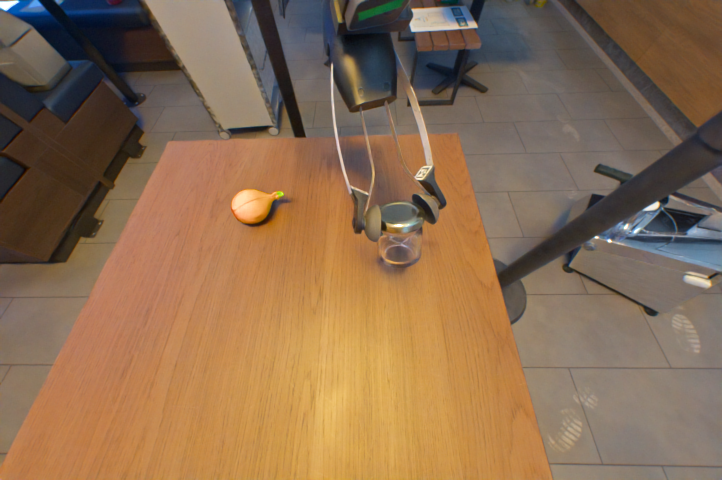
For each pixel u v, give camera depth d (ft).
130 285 1.536
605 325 3.599
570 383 3.282
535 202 4.646
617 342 3.489
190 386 1.264
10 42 3.853
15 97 3.772
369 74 0.740
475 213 1.687
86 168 4.716
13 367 3.639
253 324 1.397
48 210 4.142
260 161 1.996
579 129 5.511
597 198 3.597
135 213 1.798
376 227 0.801
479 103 6.067
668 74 5.344
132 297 1.499
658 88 5.639
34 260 4.084
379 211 0.808
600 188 4.740
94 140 4.863
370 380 1.246
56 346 3.755
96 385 1.283
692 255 2.837
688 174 1.417
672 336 3.498
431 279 1.480
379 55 0.734
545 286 3.899
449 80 6.312
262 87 4.781
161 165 2.018
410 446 1.119
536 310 3.734
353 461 1.102
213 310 1.443
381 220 0.826
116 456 1.142
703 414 3.077
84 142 4.689
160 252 1.638
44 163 4.099
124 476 1.108
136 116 5.769
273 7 9.096
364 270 1.524
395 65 0.776
